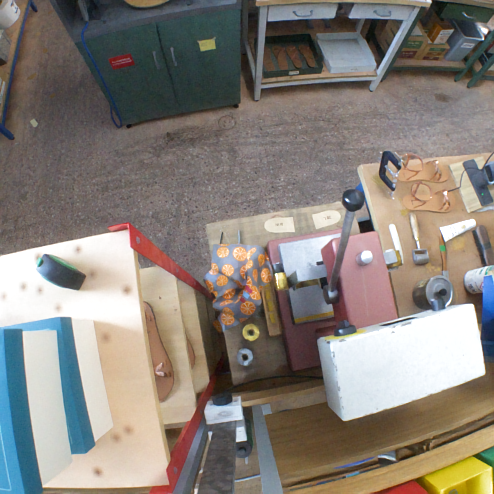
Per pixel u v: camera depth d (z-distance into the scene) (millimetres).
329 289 682
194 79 1788
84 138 2157
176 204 2040
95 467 398
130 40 1392
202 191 2056
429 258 1045
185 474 501
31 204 2057
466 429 587
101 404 396
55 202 2057
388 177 1108
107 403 415
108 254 463
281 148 2117
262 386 1622
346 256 673
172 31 1396
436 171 1065
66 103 2232
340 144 2124
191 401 717
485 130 2169
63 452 298
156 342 735
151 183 2072
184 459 479
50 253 464
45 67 2327
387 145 2125
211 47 1554
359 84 2238
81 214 2035
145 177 2082
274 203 2036
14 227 2024
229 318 1106
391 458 843
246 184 2064
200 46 1533
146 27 1336
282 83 2036
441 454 422
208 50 1574
